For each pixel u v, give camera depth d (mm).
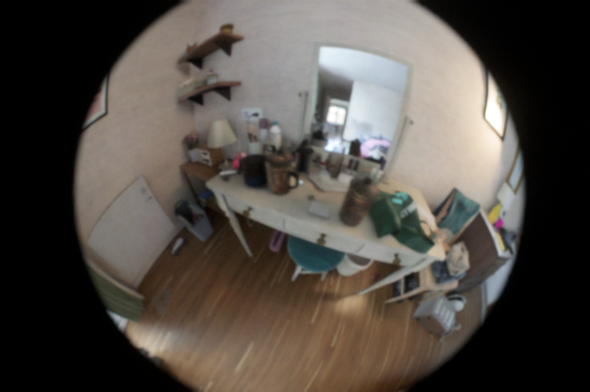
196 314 494
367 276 875
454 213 465
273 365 325
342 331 545
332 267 556
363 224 376
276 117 662
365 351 380
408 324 460
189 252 866
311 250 608
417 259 343
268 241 1093
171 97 540
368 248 395
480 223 328
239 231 712
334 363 339
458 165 380
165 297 476
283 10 215
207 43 287
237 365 267
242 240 779
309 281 854
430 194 563
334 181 535
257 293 744
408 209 376
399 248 307
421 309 478
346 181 534
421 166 513
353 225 360
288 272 899
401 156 540
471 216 380
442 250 276
